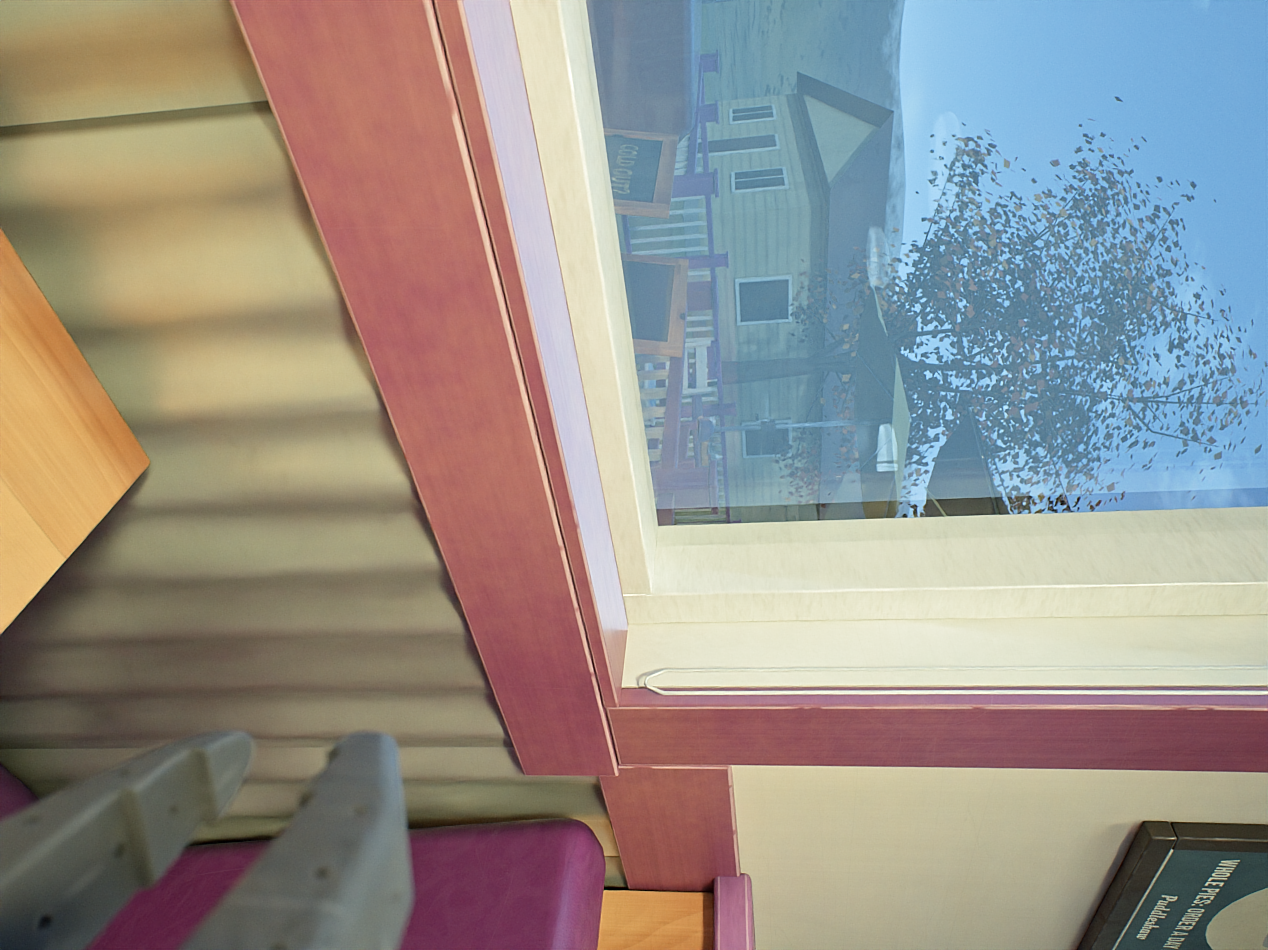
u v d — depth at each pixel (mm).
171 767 104
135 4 329
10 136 375
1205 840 654
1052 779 645
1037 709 562
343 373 441
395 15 316
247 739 116
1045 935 818
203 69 352
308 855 84
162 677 634
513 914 621
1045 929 810
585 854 655
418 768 692
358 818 90
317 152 352
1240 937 776
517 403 428
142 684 638
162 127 365
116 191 381
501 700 600
